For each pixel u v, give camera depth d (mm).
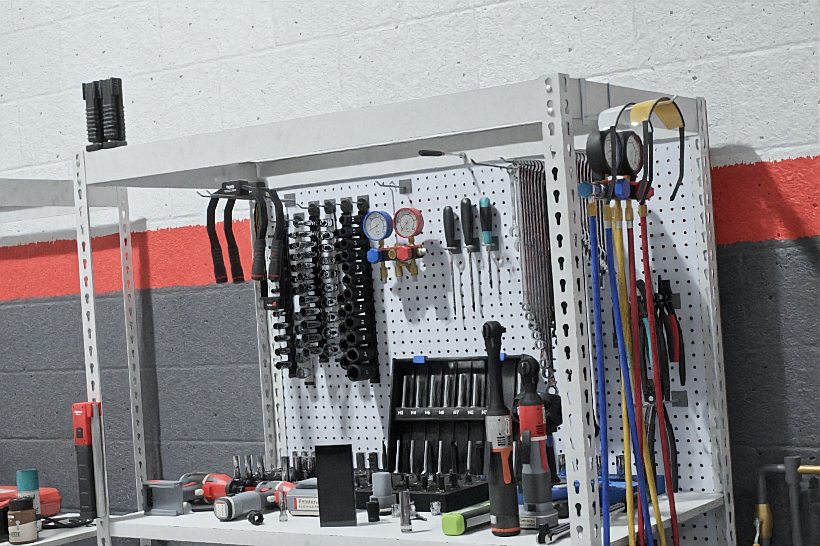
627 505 2494
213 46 3763
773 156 2883
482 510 2677
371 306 3385
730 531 2886
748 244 2920
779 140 2874
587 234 2843
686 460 2941
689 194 2919
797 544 2828
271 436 3579
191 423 3854
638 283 2831
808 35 2833
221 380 3784
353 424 3445
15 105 4232
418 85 3384
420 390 3300
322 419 3501
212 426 3809
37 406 4218
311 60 3571
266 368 3577
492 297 3203
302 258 3440
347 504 2794
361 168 3398
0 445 4323
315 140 2705
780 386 2890
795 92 2852
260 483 3132
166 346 3899
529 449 2613
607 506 2426
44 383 4197
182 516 3080
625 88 2603
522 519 2628
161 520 3043
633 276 2568
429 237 3298
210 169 3451
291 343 3542
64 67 4102
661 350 2810
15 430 4280
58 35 4113
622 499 2733
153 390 3934
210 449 3816
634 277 2568
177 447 3887
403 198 3337
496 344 2580
